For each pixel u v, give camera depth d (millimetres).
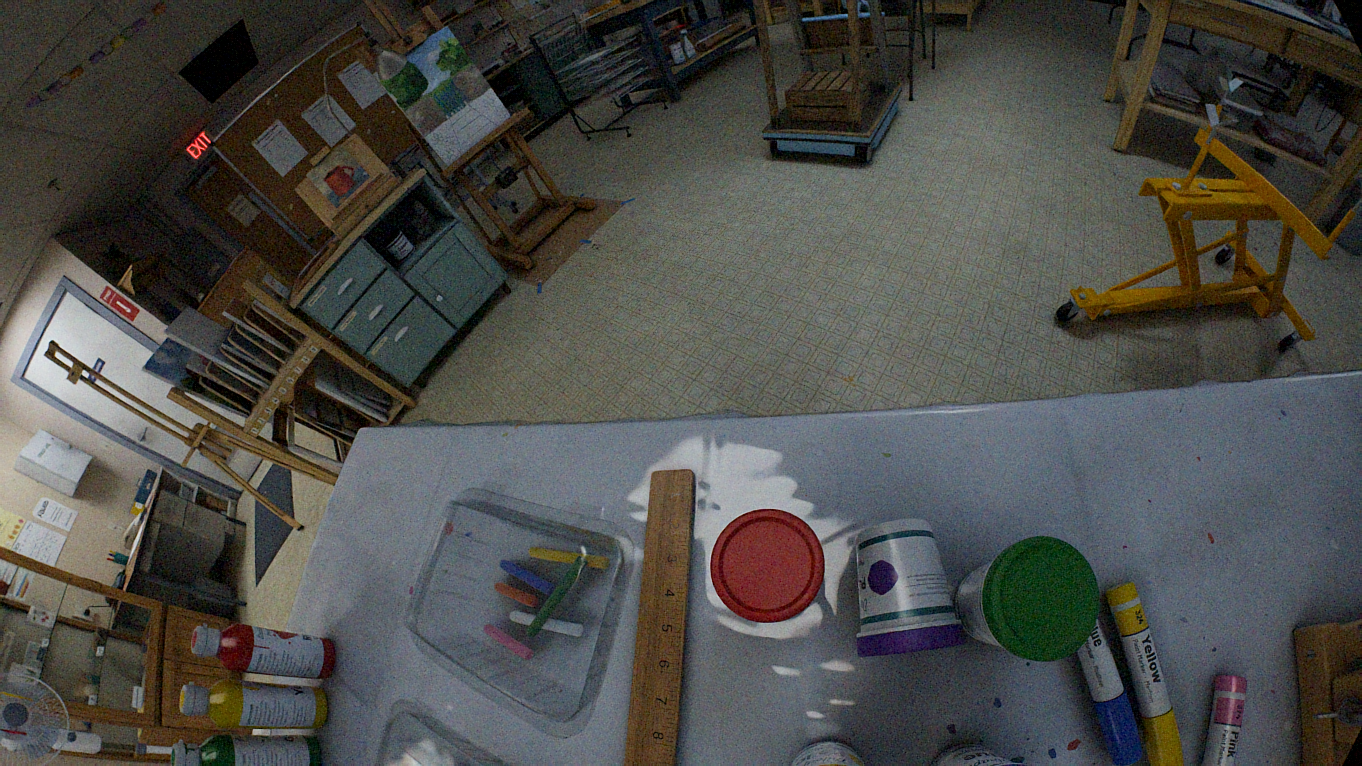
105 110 735
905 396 954
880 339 1071
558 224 2265
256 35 1485
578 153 2932
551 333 1680
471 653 289
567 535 321
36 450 913
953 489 223
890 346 1047
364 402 1668
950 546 207
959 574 195
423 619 324
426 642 309
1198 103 623
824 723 182
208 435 1302
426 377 1932
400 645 317
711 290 1446
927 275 1114
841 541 239
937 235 1179
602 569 293
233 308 1181
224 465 1363
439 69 1432
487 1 3036
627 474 331
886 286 1157
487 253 1804
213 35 1091
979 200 1181
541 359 1611
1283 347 382
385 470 472
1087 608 108
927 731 155
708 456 312
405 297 1582
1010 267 996
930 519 221
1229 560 99
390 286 1511
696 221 1731
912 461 245
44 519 844
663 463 324
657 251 1711
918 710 164
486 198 1922
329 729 284
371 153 1306
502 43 3534
